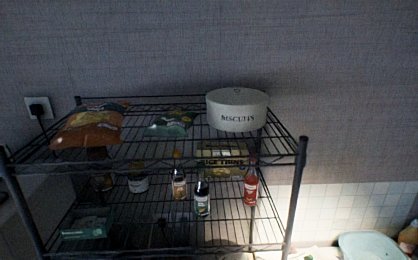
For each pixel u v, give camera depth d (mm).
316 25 816
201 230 1175
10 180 538
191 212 1117
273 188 1088
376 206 1156
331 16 806
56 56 823
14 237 626
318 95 917
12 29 784
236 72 869
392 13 810
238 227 1177
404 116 968
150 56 835
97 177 824
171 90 887
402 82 910
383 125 981
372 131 990
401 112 960
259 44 833
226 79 878
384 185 1106
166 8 777
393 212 1177
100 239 1099
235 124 638
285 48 842
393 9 805
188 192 1079
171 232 1173
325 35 830
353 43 844
